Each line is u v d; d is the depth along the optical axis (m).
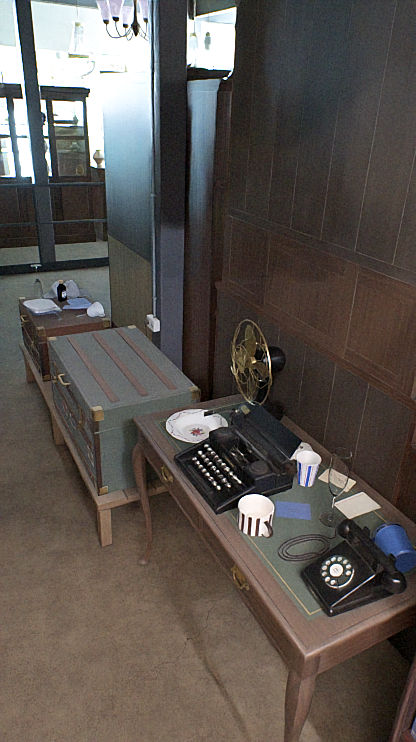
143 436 2.061
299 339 2.291
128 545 2.492
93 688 1.890
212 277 2.983
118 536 2.541
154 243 3.104
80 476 2.930
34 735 1.748
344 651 1.332
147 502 2.232
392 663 2.023
